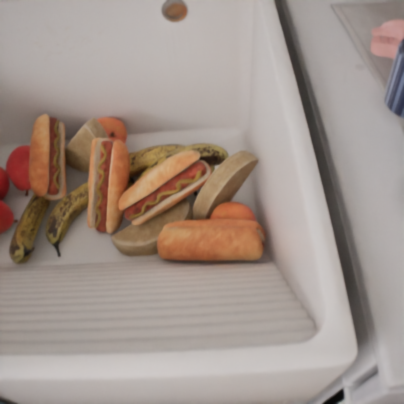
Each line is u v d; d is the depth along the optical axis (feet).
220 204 2.067
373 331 1.063
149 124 2.595
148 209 2.093
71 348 1.004
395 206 1.234
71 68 2.208
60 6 1.897
